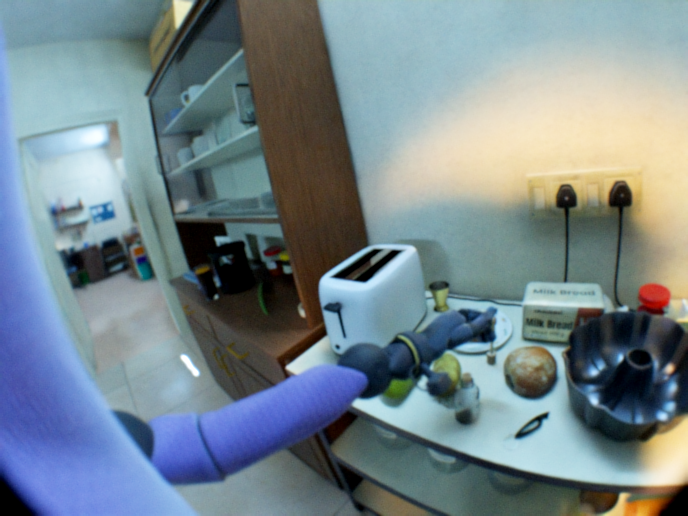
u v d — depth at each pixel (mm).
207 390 1518
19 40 1097
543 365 363
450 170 687
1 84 66
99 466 67
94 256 4457
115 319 2715
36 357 65
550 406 324
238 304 957
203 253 1515
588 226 496
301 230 716
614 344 355
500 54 530
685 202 336
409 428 375
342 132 850
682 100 300
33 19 1026
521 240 608
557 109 486
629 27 333
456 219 710
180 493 770
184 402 1404
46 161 4053
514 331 533
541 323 461
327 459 726
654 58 318
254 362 795
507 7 483
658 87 330
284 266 1081
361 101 804
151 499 78
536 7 445
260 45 633
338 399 257
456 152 664
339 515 701
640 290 365
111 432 91
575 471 203
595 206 450
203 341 1268
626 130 400
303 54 740
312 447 745
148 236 2102
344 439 678
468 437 328
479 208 661
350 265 655
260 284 1080
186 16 759
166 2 1638
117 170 5207
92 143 4471
